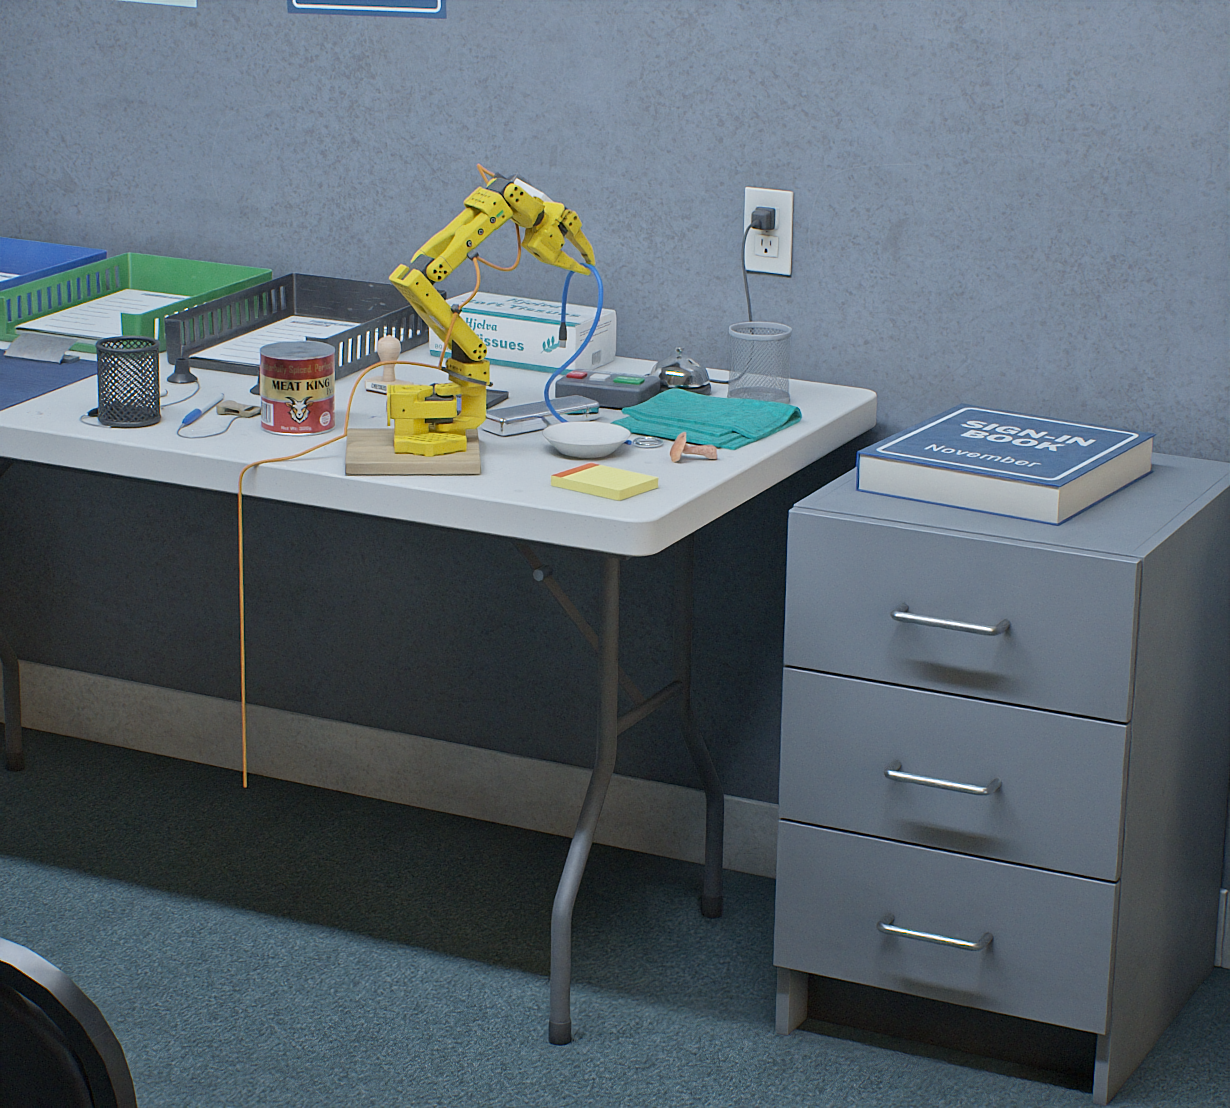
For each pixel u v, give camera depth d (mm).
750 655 4545
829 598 3902
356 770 4887
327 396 4039
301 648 4889
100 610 5044
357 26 4569
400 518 3838
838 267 4332
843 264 4328
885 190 4273
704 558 4538
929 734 3889
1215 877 4258
